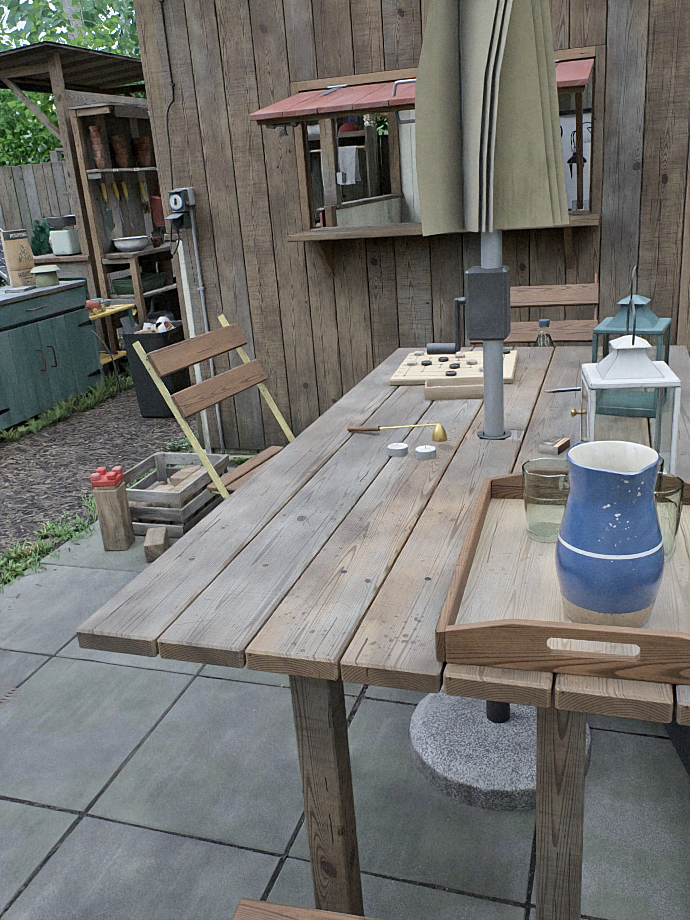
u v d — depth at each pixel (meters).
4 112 8.798
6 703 2.110
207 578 1.085
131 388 5.406
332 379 3.586
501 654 0.836
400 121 2.702
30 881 1.556
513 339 2.716
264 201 3.402
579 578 0.854
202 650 0.932
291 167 3.318
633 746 1.780
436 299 3.320
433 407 1.778
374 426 1.623
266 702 2.031
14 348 4.475
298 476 1.430
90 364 5.129
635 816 1.593
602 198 3.001
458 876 1.490
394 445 1.504
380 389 1.960
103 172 5.576
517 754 1.675
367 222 6.200
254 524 1.244
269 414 3.744
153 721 1.993
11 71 5.376
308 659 0.889
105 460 3.973
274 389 3.691
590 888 1.444
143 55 3.348
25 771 1.855
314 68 3.157
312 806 1.195
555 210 1.366
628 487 0.807
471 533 1.063
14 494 3.617
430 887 1.474
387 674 0.863
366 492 1.334
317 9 3.080
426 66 1.292
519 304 2.729
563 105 6.461
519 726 1.753
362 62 3.096
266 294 3.544
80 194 5.546
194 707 2.033
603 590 0.843
